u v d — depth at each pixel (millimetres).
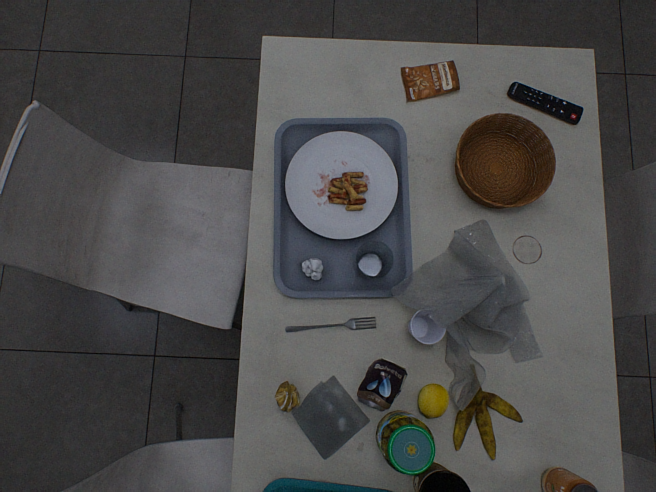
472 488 967
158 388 1714
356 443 982
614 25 1986
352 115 1114
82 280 1311
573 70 1137
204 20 1983
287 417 991
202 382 1718
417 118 1113
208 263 1356
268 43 1147
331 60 1139
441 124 1110
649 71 1948
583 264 1052
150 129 1894
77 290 1777
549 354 1016
